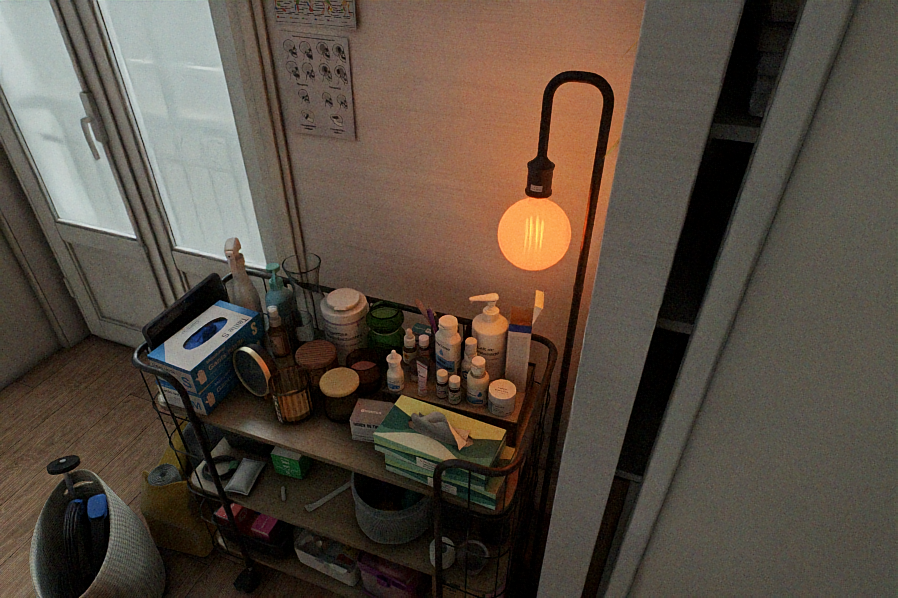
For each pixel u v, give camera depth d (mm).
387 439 1093
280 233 1625
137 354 1230
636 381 742
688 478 841
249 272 1491
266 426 1239
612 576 1025
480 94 1201
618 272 664
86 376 2346
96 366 2394
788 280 625
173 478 1589
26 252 2218
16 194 2137
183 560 1710
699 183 1175
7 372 2291
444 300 1554
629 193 608
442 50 1179
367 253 1562
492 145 1254
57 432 2107
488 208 1345
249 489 1437
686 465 828
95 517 1428
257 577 1624
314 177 1484
